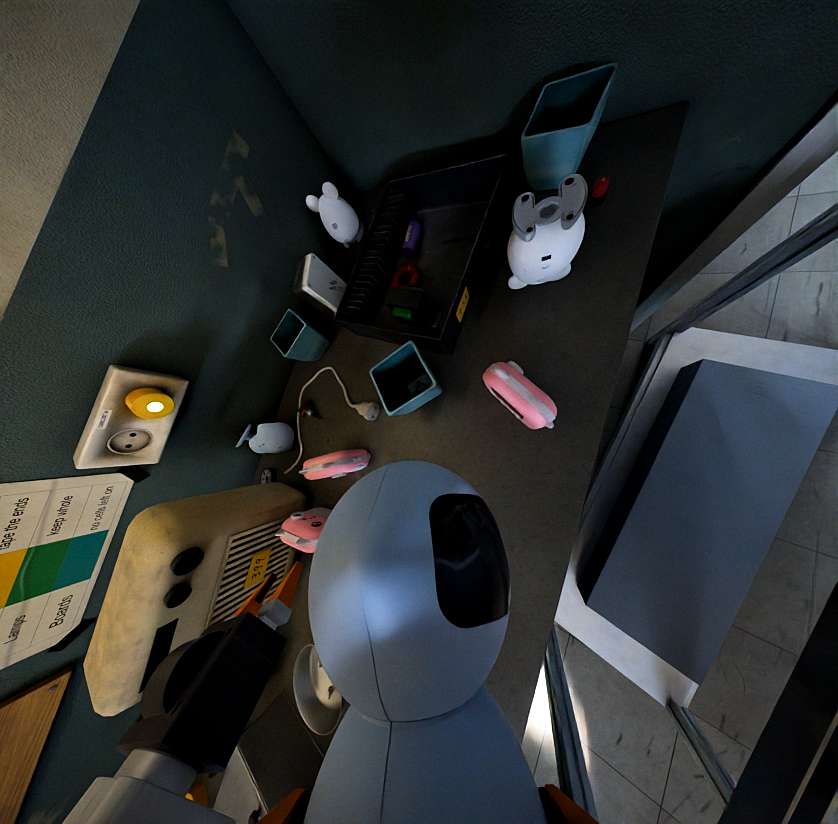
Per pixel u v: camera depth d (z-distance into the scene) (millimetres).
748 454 585
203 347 406
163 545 252
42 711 340
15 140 234
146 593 243
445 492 69
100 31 258
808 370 629
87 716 394
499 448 313
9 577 293
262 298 470
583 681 809
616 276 290
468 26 290
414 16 295
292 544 328
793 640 640
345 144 478
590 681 802
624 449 770
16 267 250
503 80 325
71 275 279
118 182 291
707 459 615
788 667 636
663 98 299
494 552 63
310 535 322
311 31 335
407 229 432
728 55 257
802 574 654
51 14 234
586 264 309
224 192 380
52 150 251
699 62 266
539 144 291
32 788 358
